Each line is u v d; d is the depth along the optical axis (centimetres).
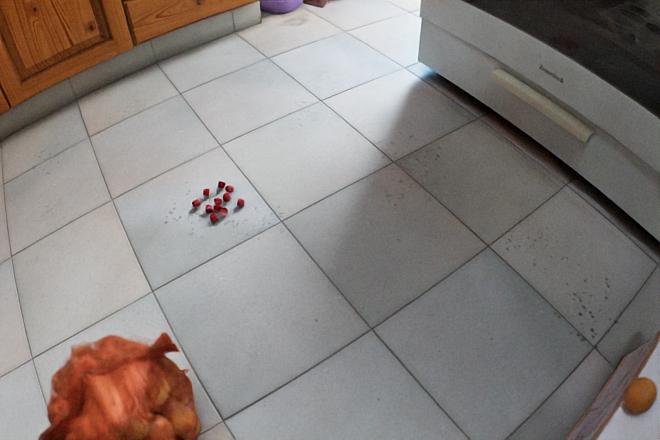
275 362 78.0
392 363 77.8
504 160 111.4
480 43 107.2
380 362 77.9
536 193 103.9
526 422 69.0
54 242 95.1
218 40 154.7
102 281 88.4
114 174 109.8
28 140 121.8
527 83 102.1
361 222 98.7
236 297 86.7
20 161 115.2
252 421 70.7
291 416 71.5
